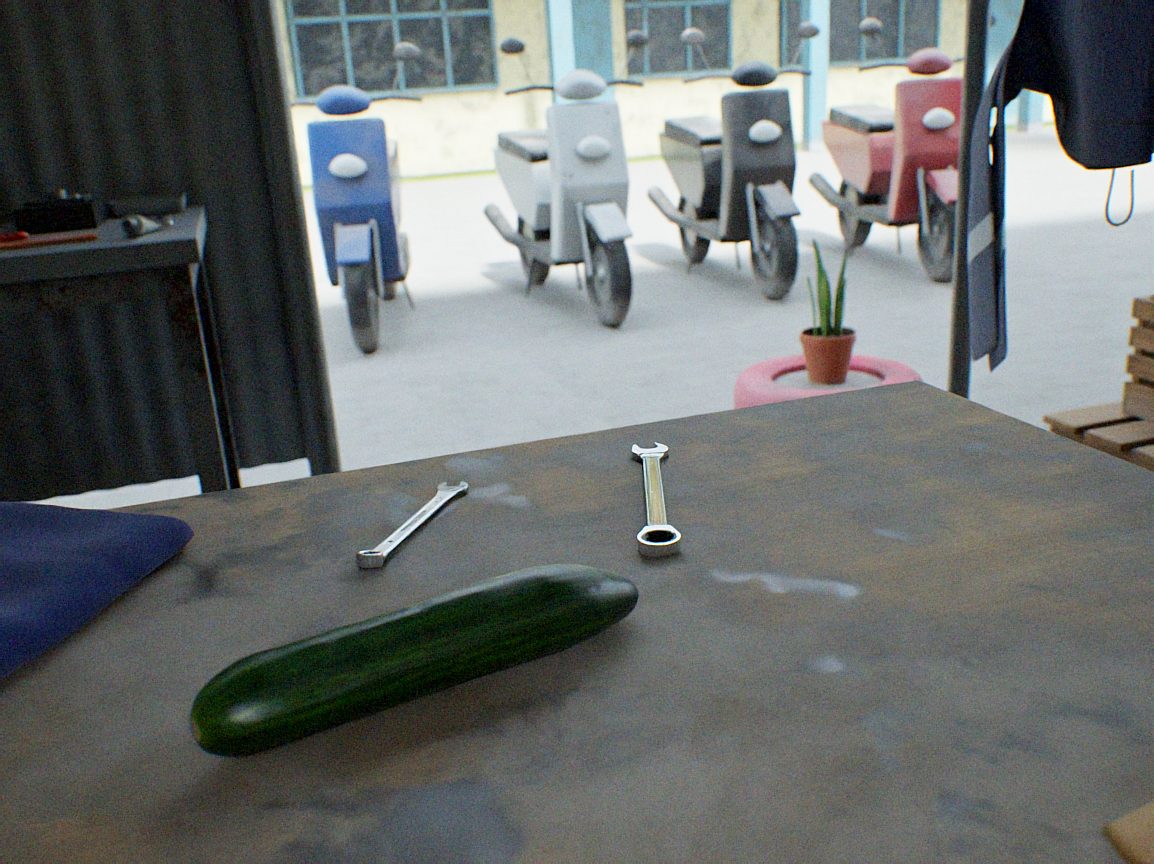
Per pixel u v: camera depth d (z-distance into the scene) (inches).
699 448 28.03
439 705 17.03
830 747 15.32
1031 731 15.38
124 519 23.19
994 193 60.72
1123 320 169.80
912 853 13.16
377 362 174.63
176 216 78.77
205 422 68.83
